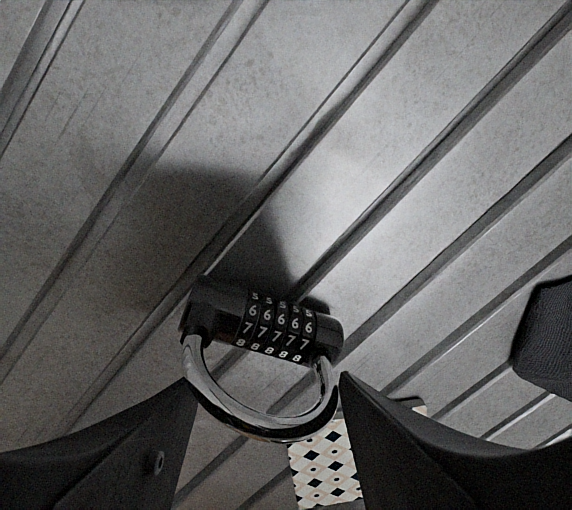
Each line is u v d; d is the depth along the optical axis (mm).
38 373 191
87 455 61
